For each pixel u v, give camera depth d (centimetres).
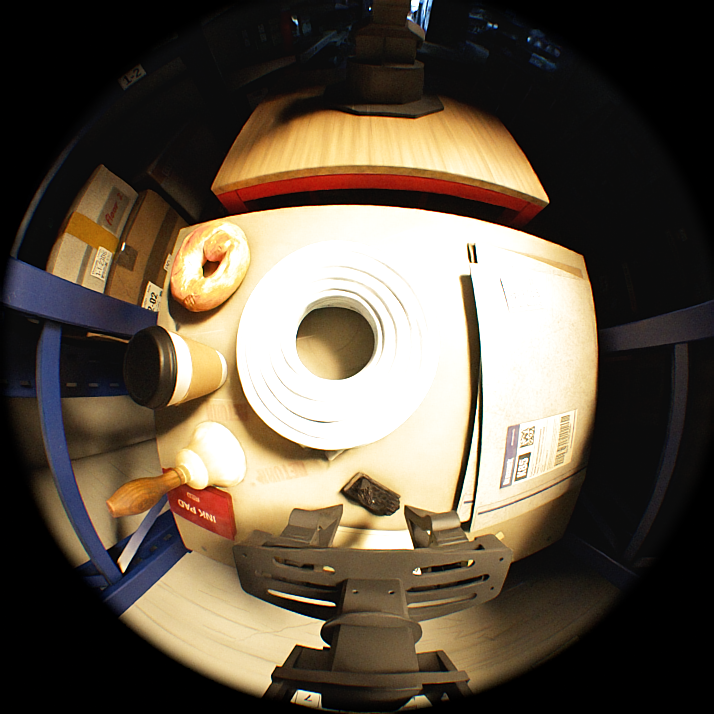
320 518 12.0
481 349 21.2
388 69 15.0
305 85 24.2
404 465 21.3
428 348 17.0
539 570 18.8
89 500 15.7
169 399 12.4
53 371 6.3
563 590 10.3
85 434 32.6
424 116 22.5
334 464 21.3
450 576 6.7
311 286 17.6
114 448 46.6
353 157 21.0
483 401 20.6
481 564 6.8
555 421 20.1
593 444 43.6
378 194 118.7
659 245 35.7
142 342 11.8
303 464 21.2
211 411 21.6
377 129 21.8
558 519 19.9
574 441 19.8
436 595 6.3
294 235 23.8
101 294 12.6
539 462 19.5
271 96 23.7
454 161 21.2
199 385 16.1
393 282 17.4
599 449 43.3
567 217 95.2
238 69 24.2
